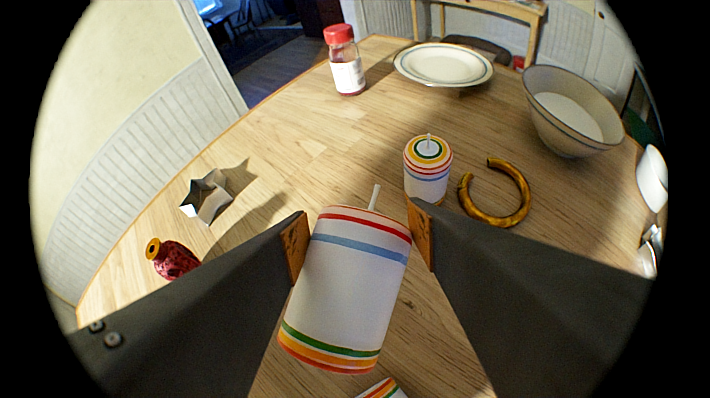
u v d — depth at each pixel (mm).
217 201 265
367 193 243
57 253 663
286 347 71
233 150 333
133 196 1091
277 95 398
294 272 75
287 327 76
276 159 300
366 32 1796
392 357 154
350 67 305
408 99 319
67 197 697
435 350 150
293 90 395
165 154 1167
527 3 1097
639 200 149
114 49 649
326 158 282
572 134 161
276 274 62
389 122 298
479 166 235
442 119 284
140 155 1039
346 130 304
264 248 58
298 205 252
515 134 249
